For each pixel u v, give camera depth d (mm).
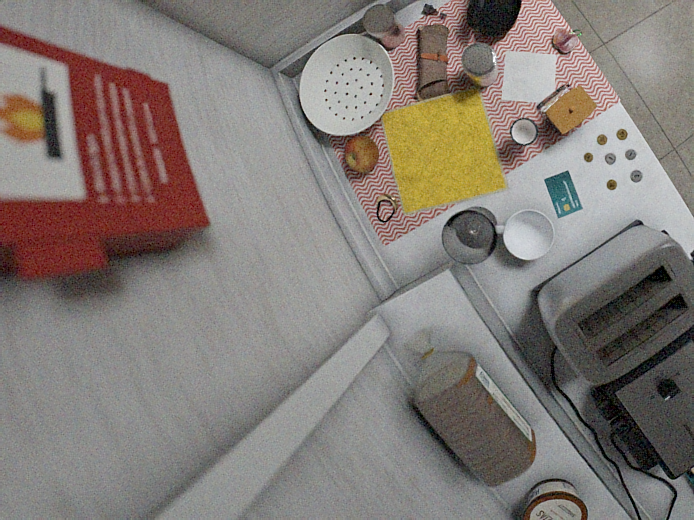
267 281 386
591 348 490
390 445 370
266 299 365
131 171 225
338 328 457
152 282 235
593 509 453
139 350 187
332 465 274
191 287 274
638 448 519
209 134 431
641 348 487
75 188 167
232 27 558
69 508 80
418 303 554
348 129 721
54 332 134
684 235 706
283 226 489
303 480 233
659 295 507
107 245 188
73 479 92
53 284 150
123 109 244
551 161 745
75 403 121
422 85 747
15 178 127
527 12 819
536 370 643
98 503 94
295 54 739
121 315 190
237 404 236
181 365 213
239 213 410
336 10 709
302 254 492
